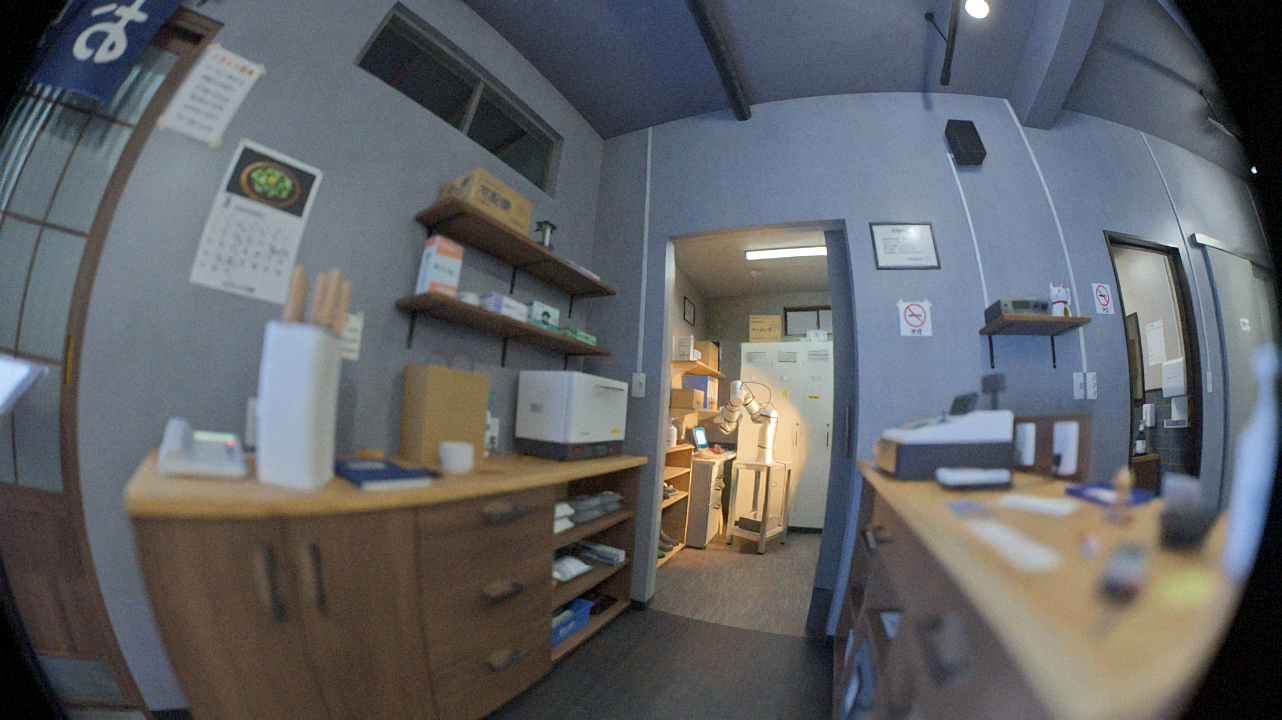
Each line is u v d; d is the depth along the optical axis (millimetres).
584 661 1222
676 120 2002
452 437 1086
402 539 670
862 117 1446
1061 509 281
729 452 3486
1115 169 563
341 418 916
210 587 289
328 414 608
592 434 1501
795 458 3126
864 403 1363
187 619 227
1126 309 993
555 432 1407
